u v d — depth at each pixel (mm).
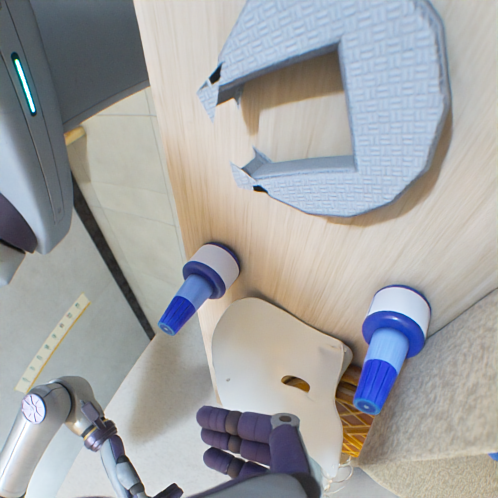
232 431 157
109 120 709
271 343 260
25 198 231
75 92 185
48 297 1512
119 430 791
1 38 77
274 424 143
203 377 821
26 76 110
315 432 278
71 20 125
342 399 238
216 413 159
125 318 2451
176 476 759
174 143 115
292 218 135
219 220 164
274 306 222
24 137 155
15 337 1427
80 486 755
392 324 129
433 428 100
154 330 3011
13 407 1681
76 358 2110
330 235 133
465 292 109
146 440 783
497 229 72
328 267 156
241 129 94
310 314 212
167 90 83
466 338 100
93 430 399
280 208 132
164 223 1253
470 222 78
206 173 129
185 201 159
